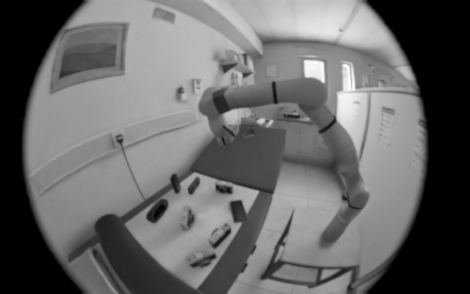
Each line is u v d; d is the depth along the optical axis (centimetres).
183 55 82.5
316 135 177.0
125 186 60.1
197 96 108.3
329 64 146.4
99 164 44.6
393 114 26.5
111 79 42.3
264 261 71.4
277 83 28.1
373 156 59.2
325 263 24.1
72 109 25.7
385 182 34.9
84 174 35.6
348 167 25.3
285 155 225.7
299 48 163.9
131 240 31.6
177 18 61.8
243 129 123.1
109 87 42.9
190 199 66.5
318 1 35.2
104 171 47.5
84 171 35.7
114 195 52.6
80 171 33.3
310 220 49.1
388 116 33.9
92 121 38.5
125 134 55.0
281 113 224.3
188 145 108.5
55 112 15.4
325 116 29.3
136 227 43.9
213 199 66.2
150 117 72.2
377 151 52.9
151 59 60.5
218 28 102.5
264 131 112.8
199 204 62.7
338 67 137.6
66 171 23.3
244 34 121.1
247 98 32.3
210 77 119.0
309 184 155.2
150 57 59.3
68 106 22.8
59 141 20.5
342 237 31.4
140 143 68.5
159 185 84.8
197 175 90.1
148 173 75.8
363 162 77.3
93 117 38.6
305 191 143.7
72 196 26.2
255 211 56.3
